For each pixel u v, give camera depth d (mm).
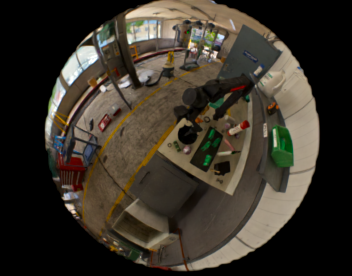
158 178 607
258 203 149
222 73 1105
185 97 231
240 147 580
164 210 493
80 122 1117
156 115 1565
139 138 1358
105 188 841
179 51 3903
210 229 222
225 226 179
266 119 178
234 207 260
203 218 361
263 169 114
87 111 1302
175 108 259
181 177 645
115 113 1388
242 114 734
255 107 647
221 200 400
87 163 777
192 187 622
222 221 229
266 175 104
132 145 1292
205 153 518
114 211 667
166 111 1627
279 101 258
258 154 369
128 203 867
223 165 472
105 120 1339
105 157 1086
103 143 1168
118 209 731
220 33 2053
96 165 957
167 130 1488
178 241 216
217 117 576
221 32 1850
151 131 1437
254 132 526
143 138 1370
